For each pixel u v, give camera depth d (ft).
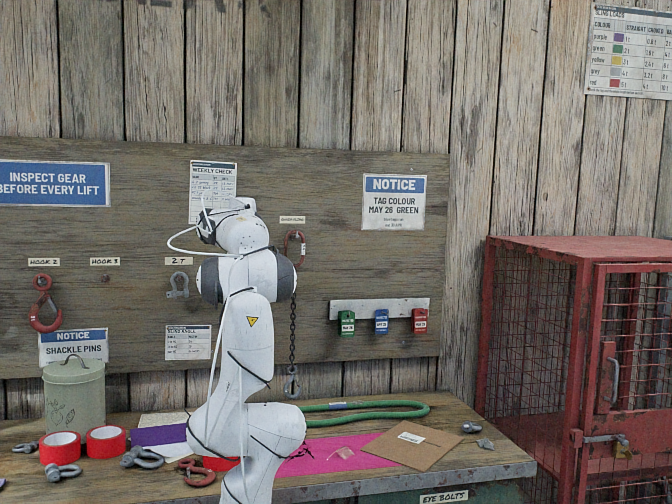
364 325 7.331
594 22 7.667
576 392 6.008
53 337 6.435
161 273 6.633
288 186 6.858
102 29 6.250
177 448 5.901
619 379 8.561
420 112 7.256
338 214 7.054
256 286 4.335
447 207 7.395
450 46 7.237
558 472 6.514
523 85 7.550
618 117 7.963
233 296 4.232
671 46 8.005
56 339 6.445
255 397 7.222
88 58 6.254
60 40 6.165
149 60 6.406
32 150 6.138
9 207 6.156
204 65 6.554
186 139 6.645
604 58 7.775
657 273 8.473
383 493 5.582
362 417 6.718
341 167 6.985
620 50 7.818
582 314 5.898
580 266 5.872
